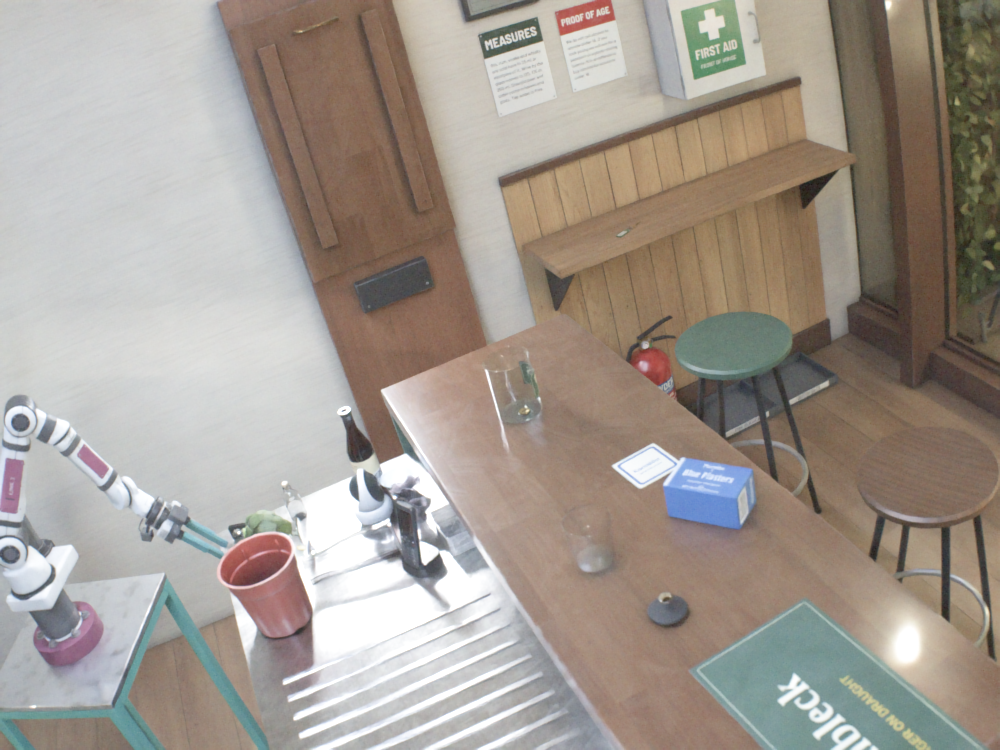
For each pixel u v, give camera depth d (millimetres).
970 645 1126
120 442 2866
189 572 3134
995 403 3108
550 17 2876
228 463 3040
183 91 2545
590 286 3299
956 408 3246
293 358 2992
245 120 2649
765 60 3226
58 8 2309
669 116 3169
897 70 2828
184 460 2976
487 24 2811
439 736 1473
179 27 2469
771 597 1319
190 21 2474
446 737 1468
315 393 3067
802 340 3771
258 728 2336
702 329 2699
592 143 3101
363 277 2927
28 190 2469
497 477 1755
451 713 1508
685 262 3413
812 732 1089
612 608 1388
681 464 1538
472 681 1563
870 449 2039
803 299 3702
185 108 2567
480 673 1579
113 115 2491
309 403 3072
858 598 1266
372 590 1840
